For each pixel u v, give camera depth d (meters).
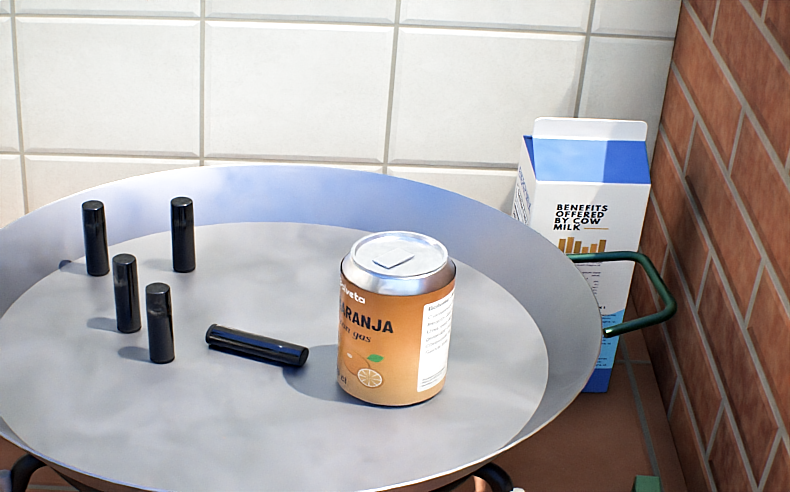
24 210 1.319
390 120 1.266
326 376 0.982
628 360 1.256
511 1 1.198
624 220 1.108
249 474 0.890
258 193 1.157
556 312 1.030
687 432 1.119
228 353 1.001
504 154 1.287
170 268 1.094
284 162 1.291
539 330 1.037
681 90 1.193
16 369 0.976
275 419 0.939
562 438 1.156
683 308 1.156
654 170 1.282
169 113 1.260
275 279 1.085
